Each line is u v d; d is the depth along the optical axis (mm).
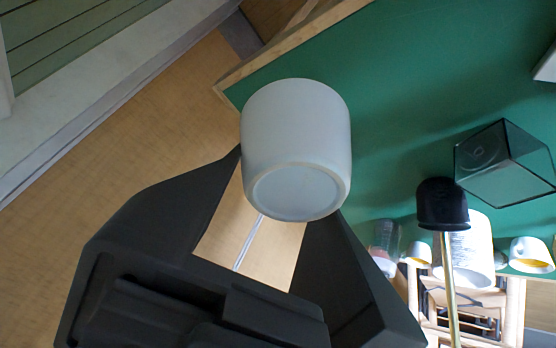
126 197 657
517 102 293
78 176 588
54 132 530
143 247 51
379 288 86
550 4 218
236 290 56
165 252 53
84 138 606
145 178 697
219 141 893
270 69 411
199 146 833
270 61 400
